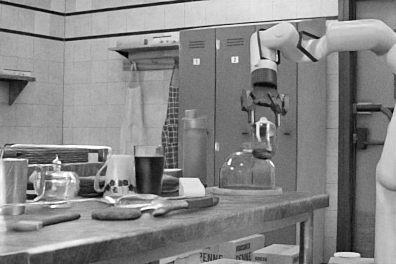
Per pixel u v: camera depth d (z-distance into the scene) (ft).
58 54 20.774
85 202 5.493
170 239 4.255
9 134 19.062
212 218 4.698
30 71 18.636
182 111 16.464
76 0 20.778
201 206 5.145
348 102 16.296
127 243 3.883
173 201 4.831
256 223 5.253
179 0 18.837
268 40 6.515
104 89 20.131
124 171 5.676
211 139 16.039
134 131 19.249
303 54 6.666
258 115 15.426
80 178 6.178
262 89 6.442
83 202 5.490
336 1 16.497
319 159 16.084
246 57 15.605
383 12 16.240
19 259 3.167
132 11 19.660
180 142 16.473
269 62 6.482
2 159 4.783
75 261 3.506
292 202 5.833
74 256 3.500
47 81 20.374
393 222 5.808
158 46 18.191
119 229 3.997
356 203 16.520
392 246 5.806
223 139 15.876
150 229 4.088
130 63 19.525
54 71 20.630
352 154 16.472
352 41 6.146
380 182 5.688
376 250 5.921
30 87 19.768
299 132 15.074
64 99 20.939
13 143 19.193
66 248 3.450
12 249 3.218
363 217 16.414
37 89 20.015
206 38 16.156
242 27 15.669
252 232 5.467
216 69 16.002
